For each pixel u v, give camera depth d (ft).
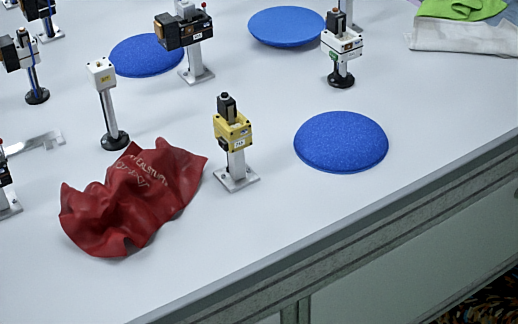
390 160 2.984
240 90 3.435
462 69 3.510
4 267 2.590
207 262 2.586
